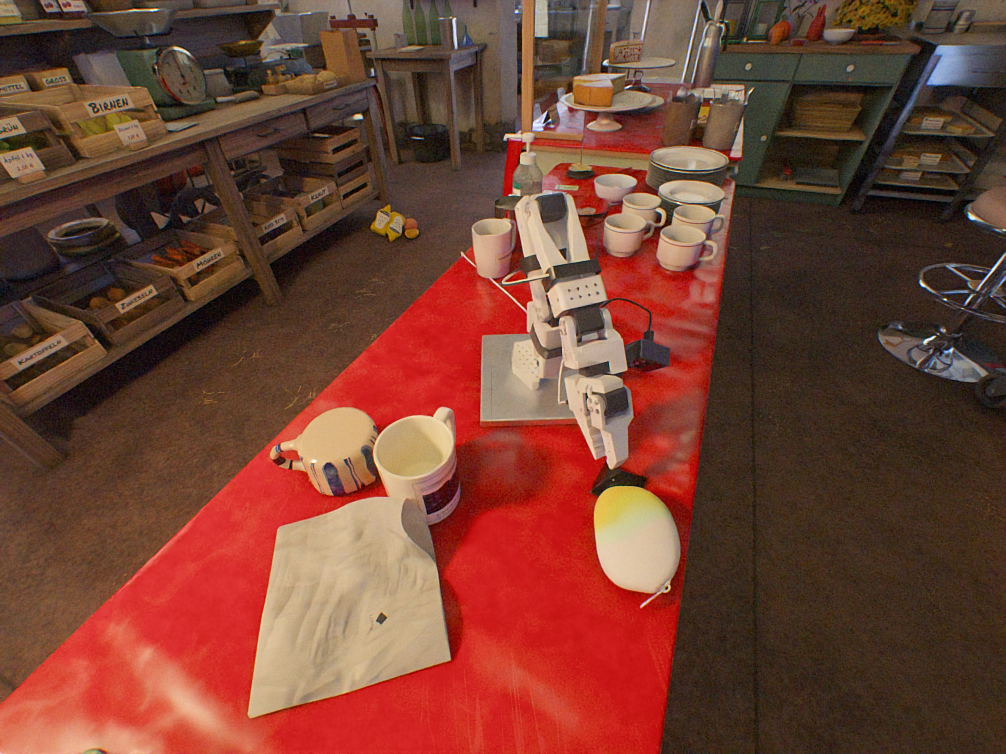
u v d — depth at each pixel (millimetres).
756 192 2981
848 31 2367
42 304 1701
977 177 2595
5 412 1348
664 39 3052
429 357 688
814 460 1409
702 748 901
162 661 389
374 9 3659
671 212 990
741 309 2039
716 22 1745
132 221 2230
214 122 1762
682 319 738
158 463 1500
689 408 589
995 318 1475
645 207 934
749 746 901
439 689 366
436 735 344
